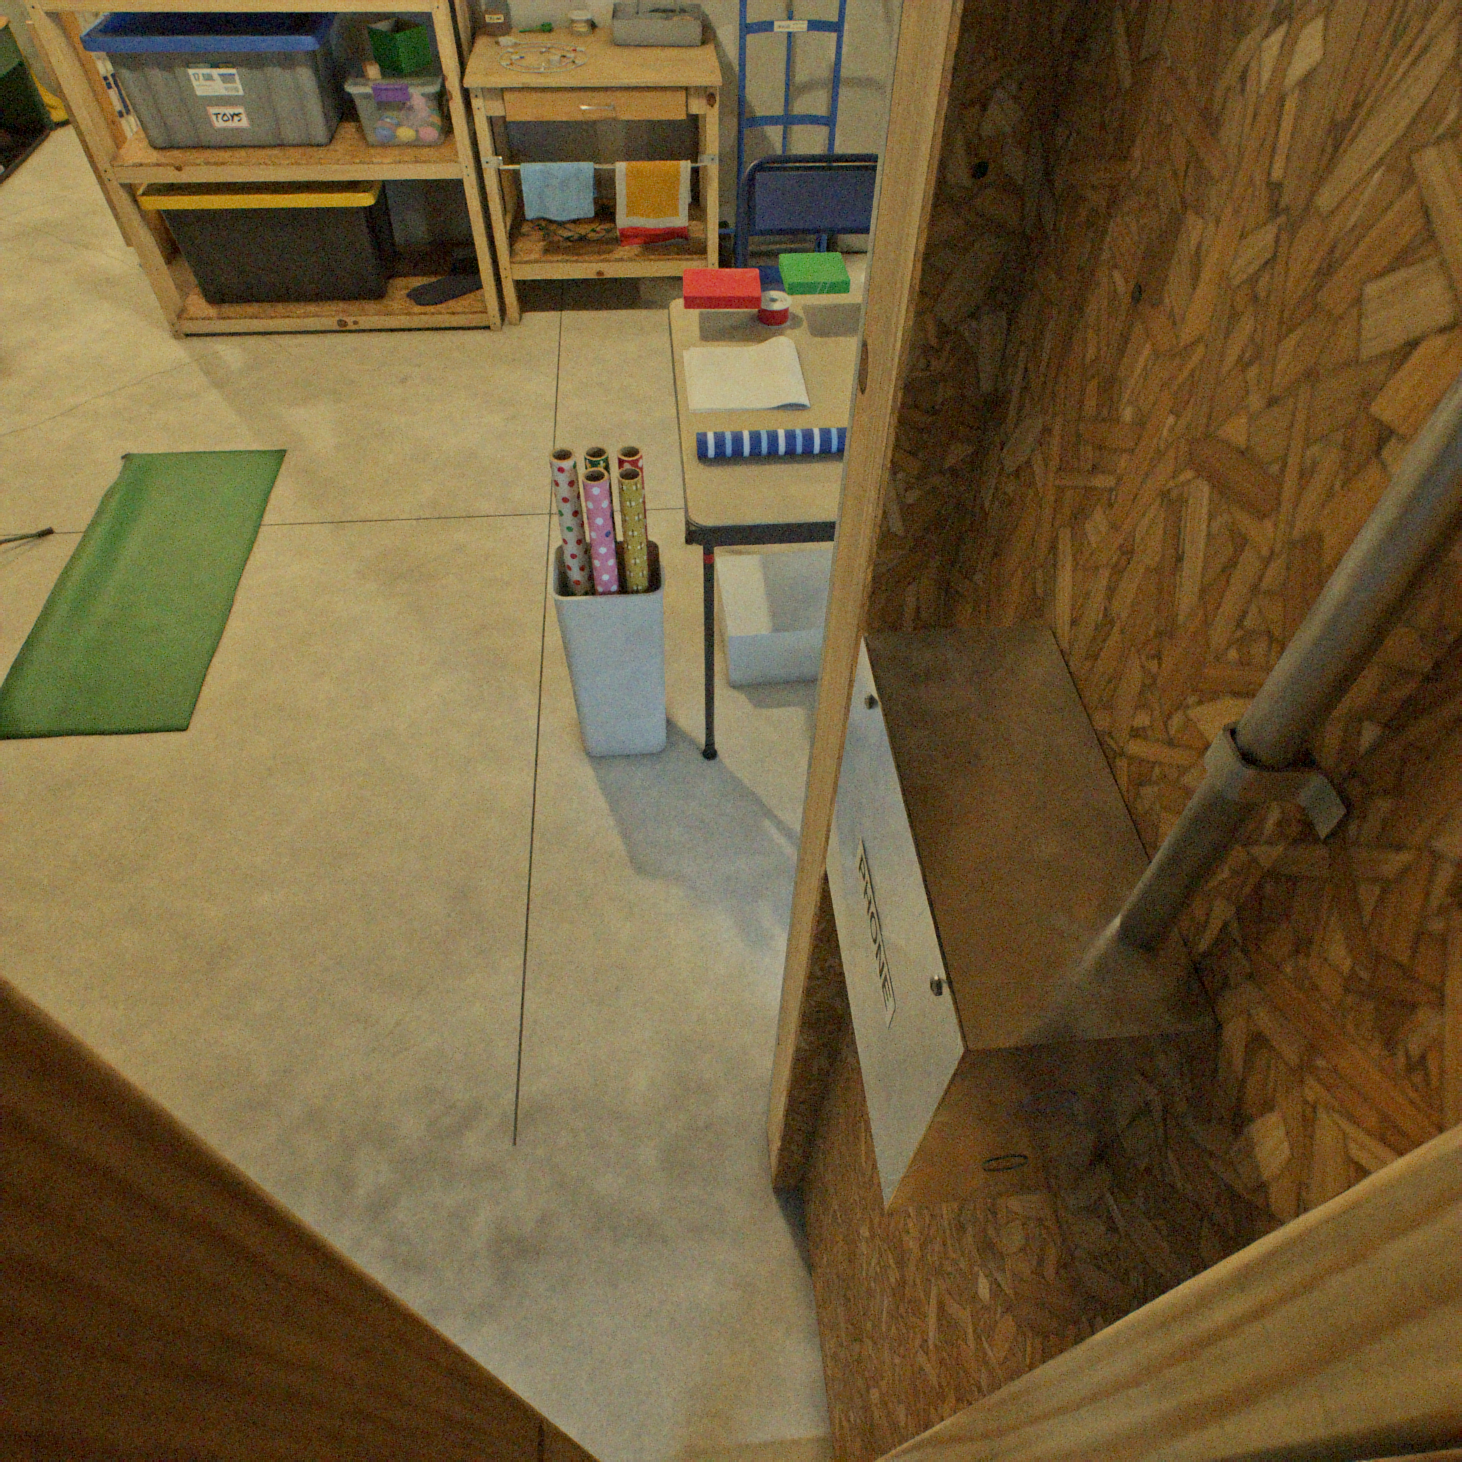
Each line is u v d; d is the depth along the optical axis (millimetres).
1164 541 356
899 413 533
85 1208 83
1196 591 337
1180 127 330
